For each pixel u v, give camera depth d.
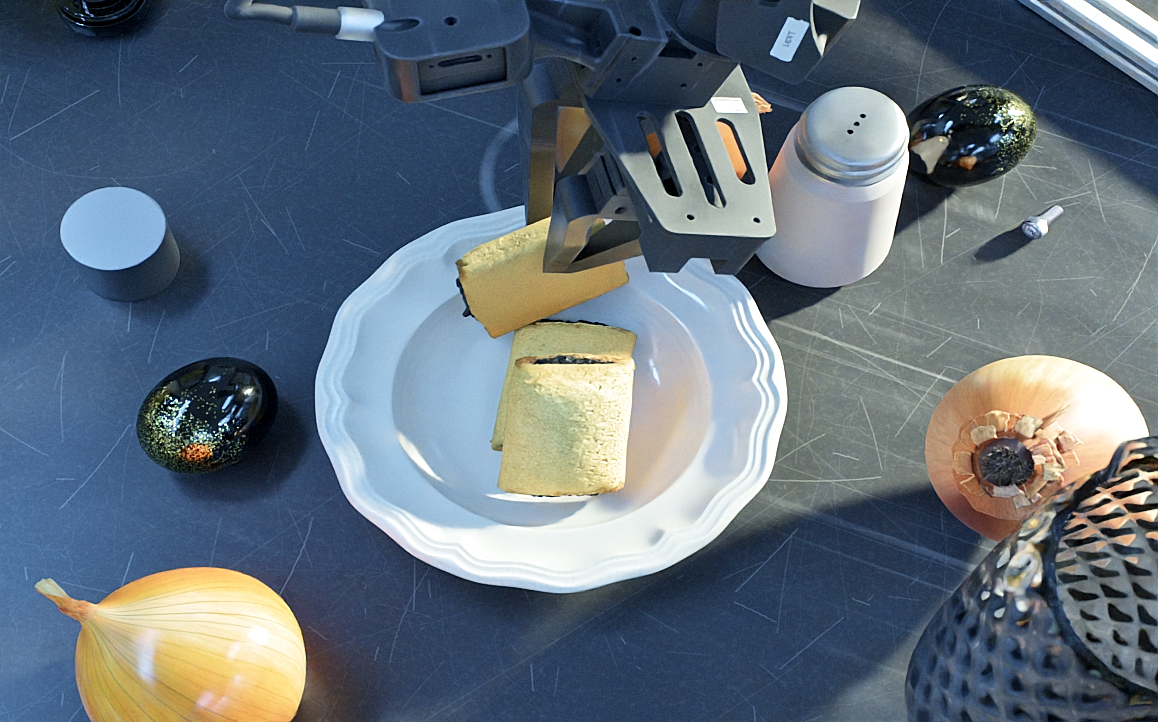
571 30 0.688
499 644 0.803
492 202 0.875
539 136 0.773
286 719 0.753
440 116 0.890
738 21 0.668
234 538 0.818
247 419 0.798
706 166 0.731
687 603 0.811
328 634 0.804
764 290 0.862
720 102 0.731
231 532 0.819
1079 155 0.888
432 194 0.876
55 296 0.855
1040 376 0.761
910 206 0.877
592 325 0.828
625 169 0.694
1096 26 0.890
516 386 0.787
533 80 0.763
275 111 0.889
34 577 0.810
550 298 0.817
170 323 0.852
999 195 0.880
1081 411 0.749
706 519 0.789
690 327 0.827
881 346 0.853
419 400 0.829
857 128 0.768
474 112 0.891
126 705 0.725
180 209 0.871
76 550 0.815
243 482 0.826
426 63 0.659
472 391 0.836
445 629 0.805
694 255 0.699
